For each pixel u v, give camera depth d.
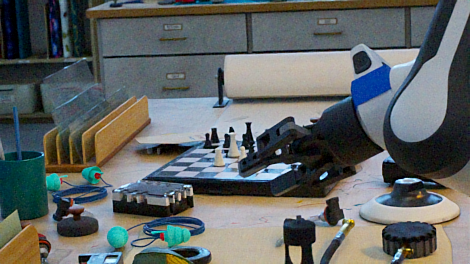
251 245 1.602
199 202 1.855
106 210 1.835
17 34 7.725
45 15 7.655
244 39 5.448
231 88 2.712
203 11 5.427
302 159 1.359
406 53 2.662
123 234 1.610
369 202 1.732
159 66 5.531
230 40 5.458
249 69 2.698
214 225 1.715
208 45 5.478
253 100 2.769
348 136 1.315
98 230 1.721
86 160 2.139
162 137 2.302
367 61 1.333
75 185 2.004
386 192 1.857
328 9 5.729
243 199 1.859
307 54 2.704
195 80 5.520
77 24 7.648
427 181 1.872
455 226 1.645
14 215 1.442
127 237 1.621
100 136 2.148
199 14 5.825
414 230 1.526
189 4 5.506
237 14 5.429
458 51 1.163
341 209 1.680
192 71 5.513
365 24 5.354
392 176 1.886
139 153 2.257
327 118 1.334
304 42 5.410
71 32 7.738
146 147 2.311
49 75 8.032
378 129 1.292
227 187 1.887
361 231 1.643
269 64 2.695
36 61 7.686
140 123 2.479
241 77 2.699
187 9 5.436
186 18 5.467
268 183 1.864
